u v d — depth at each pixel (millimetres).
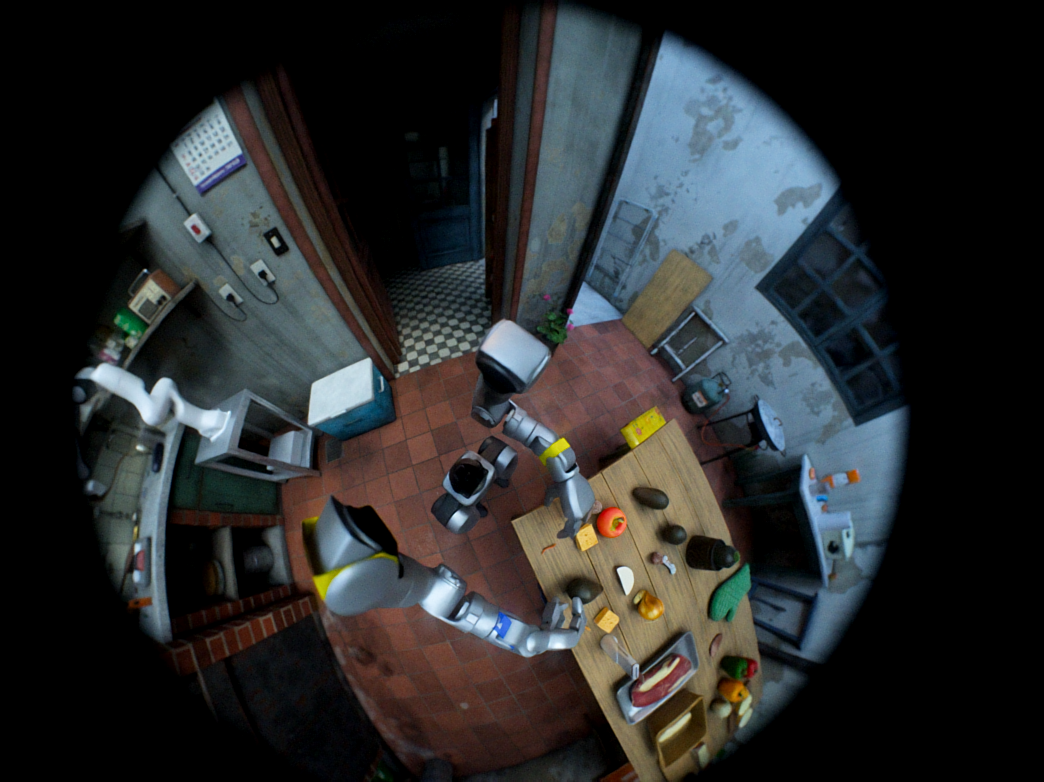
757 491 885
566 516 320
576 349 1701
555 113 282
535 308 1445
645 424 870
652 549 377
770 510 728
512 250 976
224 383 626
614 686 191
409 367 1554
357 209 1955
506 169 578
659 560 336
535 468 1213
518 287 1185
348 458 1189
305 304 673
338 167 564
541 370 193
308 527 112
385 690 463
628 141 339
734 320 872
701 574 314
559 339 1350
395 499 1093
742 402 997
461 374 1527
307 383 1071
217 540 420
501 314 1555
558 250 1006
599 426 1354
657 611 248
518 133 396
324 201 446
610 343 1778
